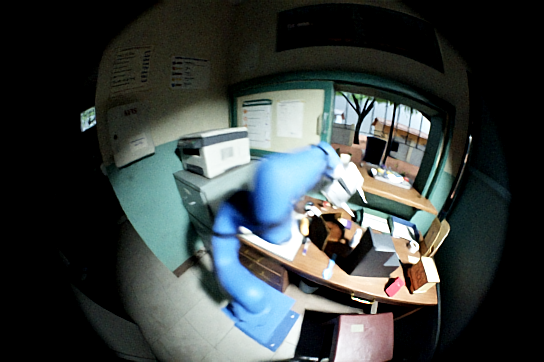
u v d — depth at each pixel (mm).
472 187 233
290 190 186
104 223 1034
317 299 951
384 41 559
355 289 417
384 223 739
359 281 446
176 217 929
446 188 450
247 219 238
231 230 295
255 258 739
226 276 270
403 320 406
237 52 718
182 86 608
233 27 555
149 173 648
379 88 476
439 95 255
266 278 834
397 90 402
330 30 752
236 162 829
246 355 494
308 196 223
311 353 518
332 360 282
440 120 342
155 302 663
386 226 712
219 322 713
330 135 881
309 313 840
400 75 358
